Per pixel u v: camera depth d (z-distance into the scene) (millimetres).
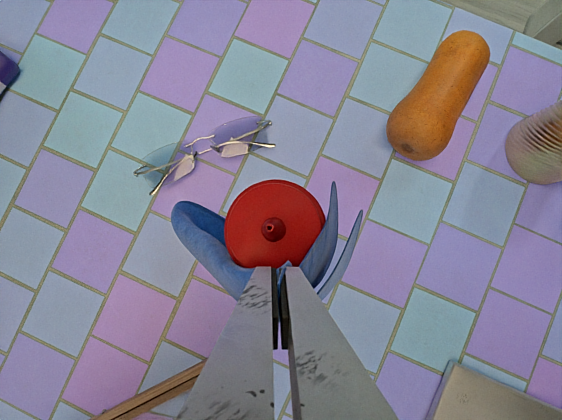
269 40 372
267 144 356
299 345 87
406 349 336
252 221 175
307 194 191
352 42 370
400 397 332
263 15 375
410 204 351
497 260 343
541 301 338
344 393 72
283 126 362
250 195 177
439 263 344
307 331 93
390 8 373
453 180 352
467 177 352
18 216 359
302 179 356
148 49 374
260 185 178
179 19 377
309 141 360
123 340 343
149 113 367
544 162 310
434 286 342
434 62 327
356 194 353
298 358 83
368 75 365
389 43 369
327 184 355
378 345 337
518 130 337
